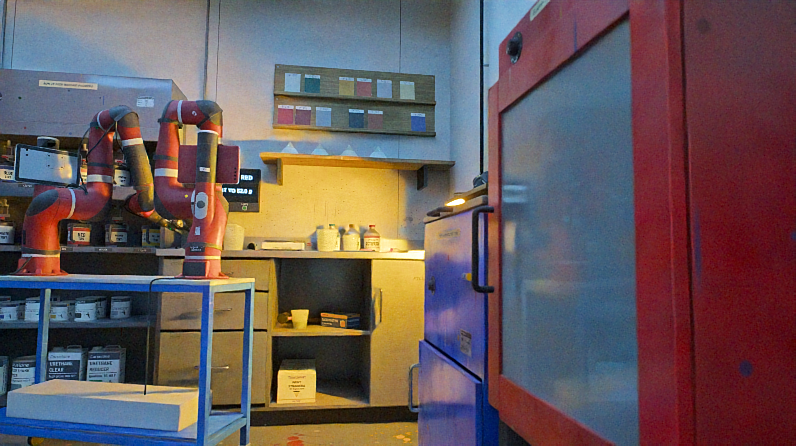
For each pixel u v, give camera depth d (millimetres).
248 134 3291
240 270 2604
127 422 1929
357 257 2688
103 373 2738
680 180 509
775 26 541
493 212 1006
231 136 3273
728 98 525
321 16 3426
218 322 2568
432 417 1444
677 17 522
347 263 3288
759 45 536
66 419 1980
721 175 517
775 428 506
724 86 525
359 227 3363
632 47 573
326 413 2681
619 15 599
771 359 510
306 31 3402
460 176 3219
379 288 2704
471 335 1164
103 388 2111
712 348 501
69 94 2783
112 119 2257
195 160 2090
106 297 2940
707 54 525
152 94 2853
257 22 3354
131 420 1926
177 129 2168
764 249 518
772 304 515
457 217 1305
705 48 525
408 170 3445
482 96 2707
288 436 2474
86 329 3021
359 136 3408
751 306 511
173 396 2003
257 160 3288
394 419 2736
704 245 508
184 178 2085
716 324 503
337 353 3236
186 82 3252
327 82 3388
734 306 508
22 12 3125
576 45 698
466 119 3120
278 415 2641
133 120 2274
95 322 2717
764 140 528
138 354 3057
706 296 504
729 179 518
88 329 3023
